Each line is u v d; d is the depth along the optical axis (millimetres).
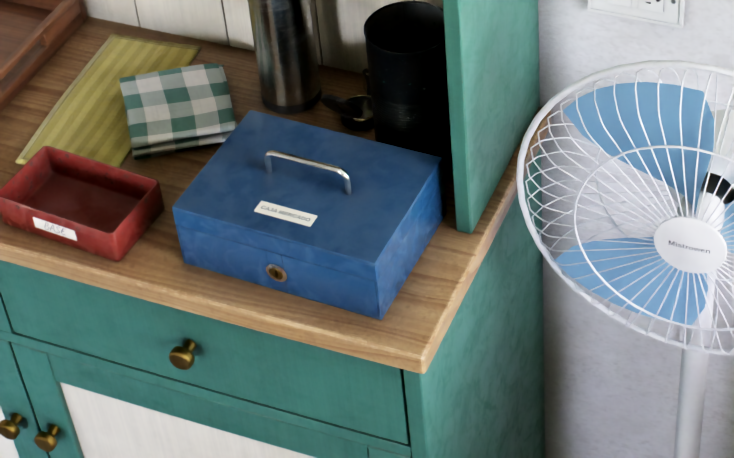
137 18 2075
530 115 1906
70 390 1938
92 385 1899
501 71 1748
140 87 1932
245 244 1661
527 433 2220
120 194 1808
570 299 2145
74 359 1875
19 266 1795
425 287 1691
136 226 1739
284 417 1797
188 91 1928
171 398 1856
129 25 2086
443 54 1731
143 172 1845
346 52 1984
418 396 1684
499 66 1736
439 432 1774
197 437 1902
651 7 1788
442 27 1783
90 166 1802
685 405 1868
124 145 1882
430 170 1715
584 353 2204
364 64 1986
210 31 2043
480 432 1957
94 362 1864
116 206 1792
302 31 1865
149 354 1813
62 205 1794
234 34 2031
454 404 1813
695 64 1522
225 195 1683
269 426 1821
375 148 1745
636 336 2147
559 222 2062
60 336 1855
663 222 1605
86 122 1916
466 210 1734
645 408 2233
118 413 1932
